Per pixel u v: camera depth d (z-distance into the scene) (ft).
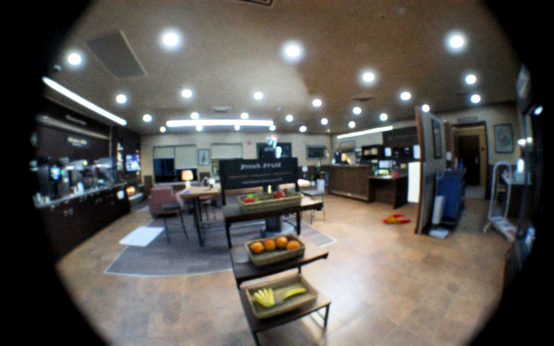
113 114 8.489
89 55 2.363
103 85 4.629
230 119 8.962
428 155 6.842
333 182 18.691
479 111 8.241
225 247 7.561
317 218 11.665
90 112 6.464
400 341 1.786
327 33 4.787
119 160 12.074
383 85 8.910
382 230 8.314
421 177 6.868
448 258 4.083
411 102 11.323
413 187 7.332
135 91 6.631
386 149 19.469
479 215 6.127
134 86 6.092
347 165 16.168
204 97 9.966
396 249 6.060
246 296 3.141
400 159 17.618
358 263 5.685
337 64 7.006
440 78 6.440
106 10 1.322
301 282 3.700
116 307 1.961
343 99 12.031
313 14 3.852
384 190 13.482
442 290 2.764
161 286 3.834
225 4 3.127
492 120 7.087
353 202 15.065
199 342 2.111
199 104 11.093
